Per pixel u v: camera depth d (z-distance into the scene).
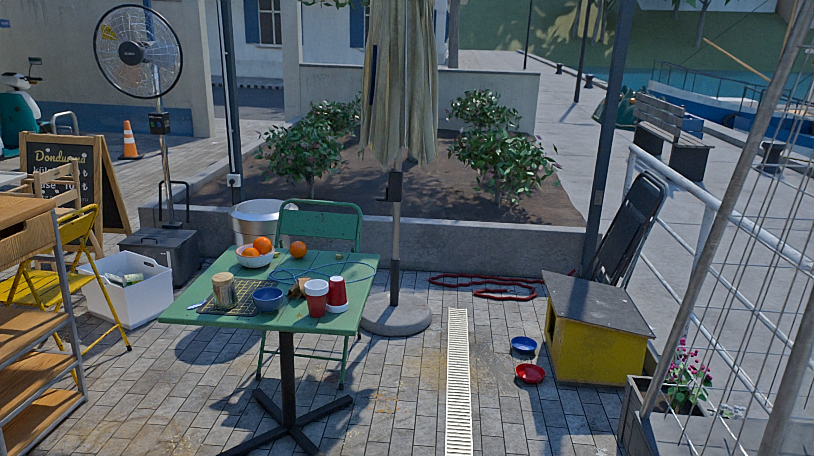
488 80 8.081
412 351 3.196
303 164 4.899
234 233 3.389
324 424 2.598
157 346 3.169
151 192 5.906
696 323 2.685
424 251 4.178
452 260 4.183
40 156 3.827
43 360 2.570
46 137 3.804
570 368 2.877
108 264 3.577
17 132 6.337
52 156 3.820
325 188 5.218
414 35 2.876
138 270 3.649
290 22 8.021
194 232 3.969
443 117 8.305
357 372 2.988
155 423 2.575
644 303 3.544
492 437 2.552
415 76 2.906
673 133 6.930
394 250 3.383
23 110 6.251
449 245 4.146
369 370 3.008
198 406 2.693
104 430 2.526
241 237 3.346
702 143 6.959
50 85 8.648
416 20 2.843
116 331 3.307
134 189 5.987
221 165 5.522
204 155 7.559
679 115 6.785
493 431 2.589
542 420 2.674
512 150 4.603
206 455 2.397
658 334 3.188
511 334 3.408
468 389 2.873
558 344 2.932
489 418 2.674
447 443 2.502
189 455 2.393
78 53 8.452
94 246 3.702
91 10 8.232
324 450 2.442
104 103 8.668
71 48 8.436
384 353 3.167
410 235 4.146
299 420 2.558
